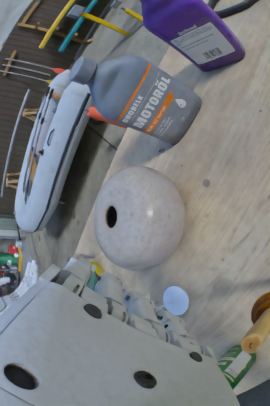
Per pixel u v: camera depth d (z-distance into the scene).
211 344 0.284
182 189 0.375
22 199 2.761
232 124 0.304
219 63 0.302
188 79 0.375
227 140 0.311
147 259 0.287
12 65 3.077
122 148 0.521
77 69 0.227
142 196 0.283
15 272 5.718
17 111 3.801
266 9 0.196
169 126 0.345
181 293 0.347
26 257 4.937
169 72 0.417
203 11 0.185
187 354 0.055
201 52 0.281
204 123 0.346
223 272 0.297
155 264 0.303
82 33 3.414
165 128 0.345
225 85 0.311
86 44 3.471
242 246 0.279
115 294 0.090
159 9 0.197
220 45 0.252
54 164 1.990
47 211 2.254
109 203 0.321
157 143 0.431
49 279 0.060
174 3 0.180
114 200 0.312
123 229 0.291
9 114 3.727
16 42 2.761
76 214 2.685
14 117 3.839
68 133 1.878
